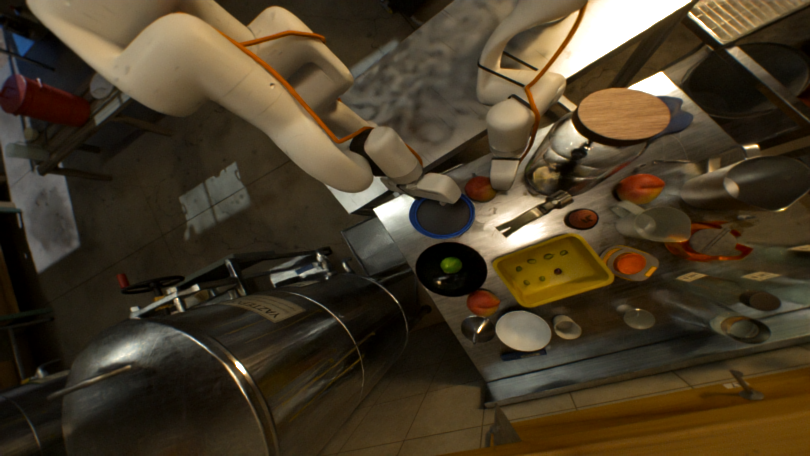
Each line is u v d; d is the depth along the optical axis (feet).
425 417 2.275
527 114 1.414
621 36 2.089
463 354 3.298
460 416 2.106
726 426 0.714
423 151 2.554
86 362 1.546
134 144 8.438
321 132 1.296
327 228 6.187
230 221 7.108
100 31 1.002
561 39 2.218
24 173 10.470
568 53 2.199
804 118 2.104
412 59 2.615
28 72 10.604
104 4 0.943
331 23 6.317
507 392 2.086
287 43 1.443
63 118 6.527
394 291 5.640
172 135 7.906
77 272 9.182
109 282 8.623
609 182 2.106
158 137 8.096
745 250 1.720
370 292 2.789
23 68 10.735
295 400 1.423
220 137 7.309
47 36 10.241
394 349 2.612
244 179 7.002
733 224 1.874
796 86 2.719
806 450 0.666
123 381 1.390
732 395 1.348
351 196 2.777
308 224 6.350
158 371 1.324
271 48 1.440
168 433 1.270
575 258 2.151
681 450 0.740
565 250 2.144
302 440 1.403
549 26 2.249
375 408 2.782
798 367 1.417
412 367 3.519
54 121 6.546
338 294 2.449
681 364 1.706
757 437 0.694
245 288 3.767
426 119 2.554
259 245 6.785
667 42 4.333
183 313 1.670
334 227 6.131
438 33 2.542
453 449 1.785
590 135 1.352
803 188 1.472
